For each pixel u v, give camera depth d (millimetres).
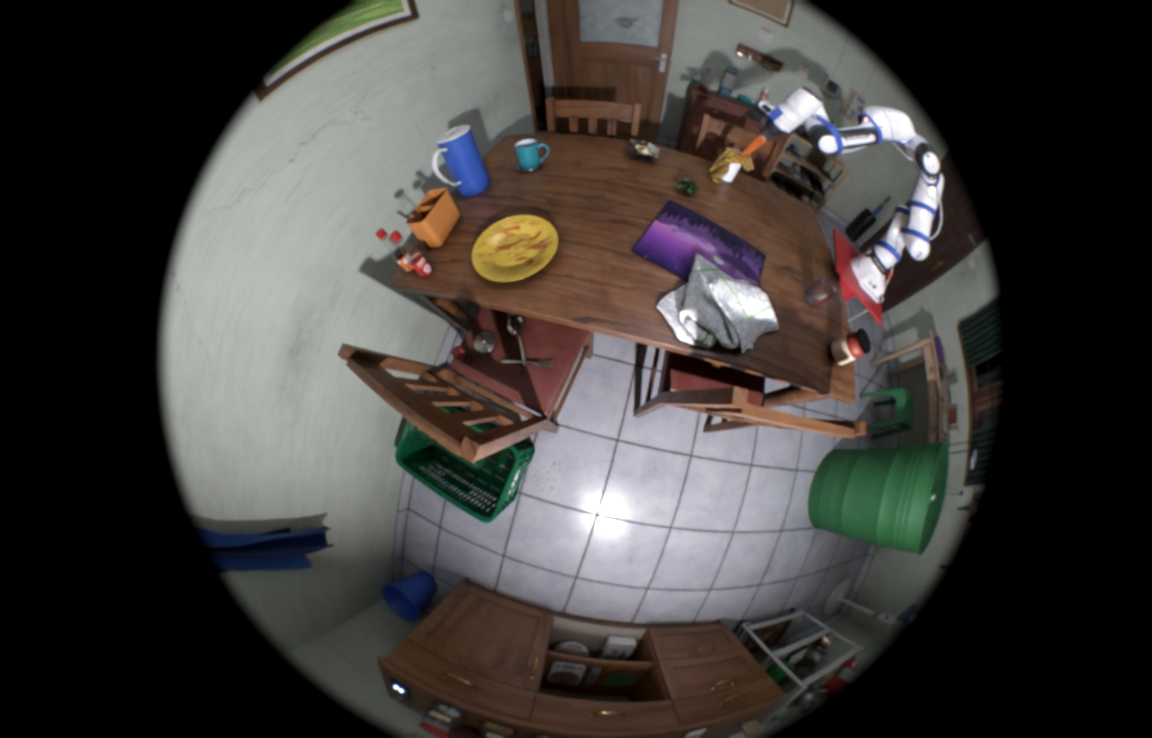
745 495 1048
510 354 823
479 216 648
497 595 903
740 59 705
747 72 800
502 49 574
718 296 485
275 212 218
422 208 544
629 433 1179
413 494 1092
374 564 712
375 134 400
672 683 349
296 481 393
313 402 500
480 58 525
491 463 1136
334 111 206
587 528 1049
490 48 514
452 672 288
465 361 810
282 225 259
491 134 955
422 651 327
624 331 527
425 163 681
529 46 1631
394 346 879
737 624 760
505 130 1041
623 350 1299
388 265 730
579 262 581
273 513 254
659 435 1170
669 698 265
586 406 1223
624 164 709
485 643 510
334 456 589
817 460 1055
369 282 665
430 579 903
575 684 460
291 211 269
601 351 1300
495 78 702
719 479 1087
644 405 1001
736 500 1044
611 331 530
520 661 459
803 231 631
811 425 324
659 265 571
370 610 537
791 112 285
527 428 561
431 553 988
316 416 513
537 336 838
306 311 434
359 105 268
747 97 999
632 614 873
